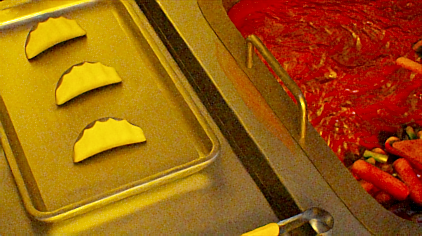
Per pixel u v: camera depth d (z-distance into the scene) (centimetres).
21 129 75.7
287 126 74.6
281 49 90.8
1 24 86.9
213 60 82.3
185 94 75.5
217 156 69.9
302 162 71.7
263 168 73.5
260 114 76.3
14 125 76.2
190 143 73.5
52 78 80.8
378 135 80.5
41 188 70.3
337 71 87.7
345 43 91.0
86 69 77.9
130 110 77.0
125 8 86.0
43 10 88.1
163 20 89.8
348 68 87.9
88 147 71.5
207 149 72.1
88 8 89.0
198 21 87.1
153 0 91.1
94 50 83.7
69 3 88.9
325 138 80.5
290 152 72.6
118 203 69.1
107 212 68.5
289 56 89.8
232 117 77.4
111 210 68.6
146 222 67.5
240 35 84.6
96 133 71.8
